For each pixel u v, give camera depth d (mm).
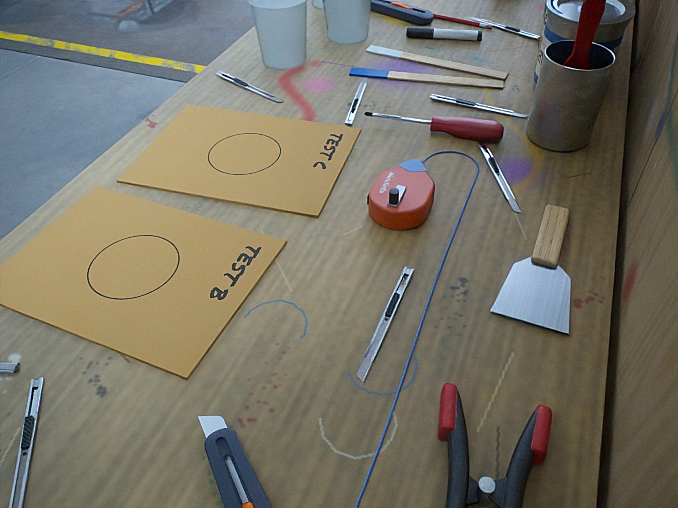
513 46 1002
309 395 512
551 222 652
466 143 791
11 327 577
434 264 625
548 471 457
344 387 517
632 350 496
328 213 692
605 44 785
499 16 1095
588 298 585
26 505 448
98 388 523
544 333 555
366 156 775
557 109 729
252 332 565
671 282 433
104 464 471
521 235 655
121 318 577
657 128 639
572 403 500
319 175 740
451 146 787
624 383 494
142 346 551
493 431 483
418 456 469
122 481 460
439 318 571
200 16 3395
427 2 1154
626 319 549
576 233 655
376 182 684
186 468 467
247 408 505
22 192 2209
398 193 639
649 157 648
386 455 470
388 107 865
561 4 821
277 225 678
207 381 526
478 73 927
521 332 556
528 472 438
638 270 552
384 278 612
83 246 655
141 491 454
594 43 734
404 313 577
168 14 3430
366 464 465
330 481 456
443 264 625
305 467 465
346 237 660
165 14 3431
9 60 3039
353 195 715
